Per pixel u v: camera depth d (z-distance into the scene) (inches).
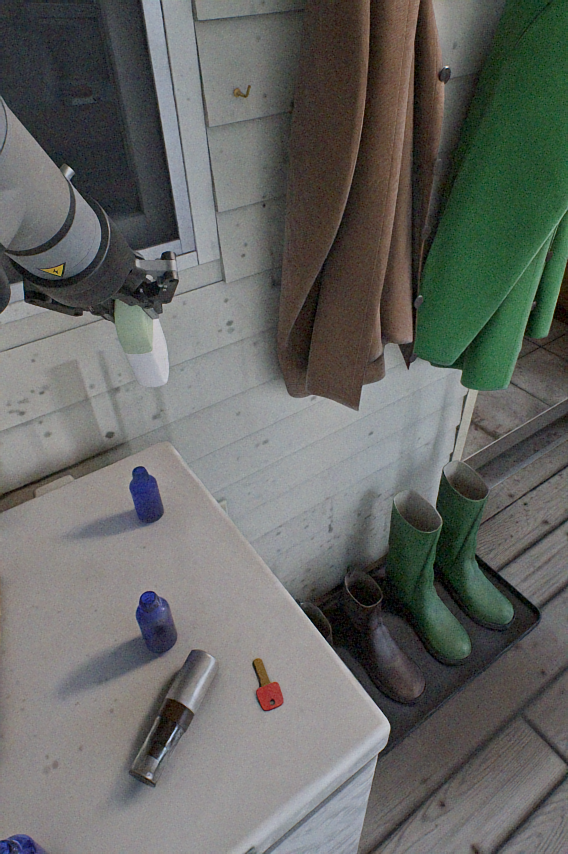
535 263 37.74
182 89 25.46
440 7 30.89
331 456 48.09
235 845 17.97
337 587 62.60
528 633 58.31
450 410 56.27
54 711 21.06
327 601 60.39
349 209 27.04
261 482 44.51
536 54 30.08
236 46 25.76
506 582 61.57
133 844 18.04
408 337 32.89
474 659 56.19
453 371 52.05
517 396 87.01
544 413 84.02
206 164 27.95
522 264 36.32
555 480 73.94
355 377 31.82
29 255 14.08
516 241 35.46
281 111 28.41
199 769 19.53
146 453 31.16
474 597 58.89
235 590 24.65
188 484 29.37
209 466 39.96
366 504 56.92
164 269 18.51
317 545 55.27
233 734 20.32
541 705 53.02
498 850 45.06
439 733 51.32
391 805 47.35
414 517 55.48
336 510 53.66
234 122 27.67
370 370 37.57
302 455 45.84
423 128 26.57
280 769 19.48
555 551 65.71
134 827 18.36
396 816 46.79
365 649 55.29
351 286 28.92
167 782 19.26
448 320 39.34
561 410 84.45
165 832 18.24
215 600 24.30
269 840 18.73
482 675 55.12
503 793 47.91
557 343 97.54
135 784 19.25
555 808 47.12
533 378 90.31
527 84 30.84
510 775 48.87
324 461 47.86
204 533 26.98
